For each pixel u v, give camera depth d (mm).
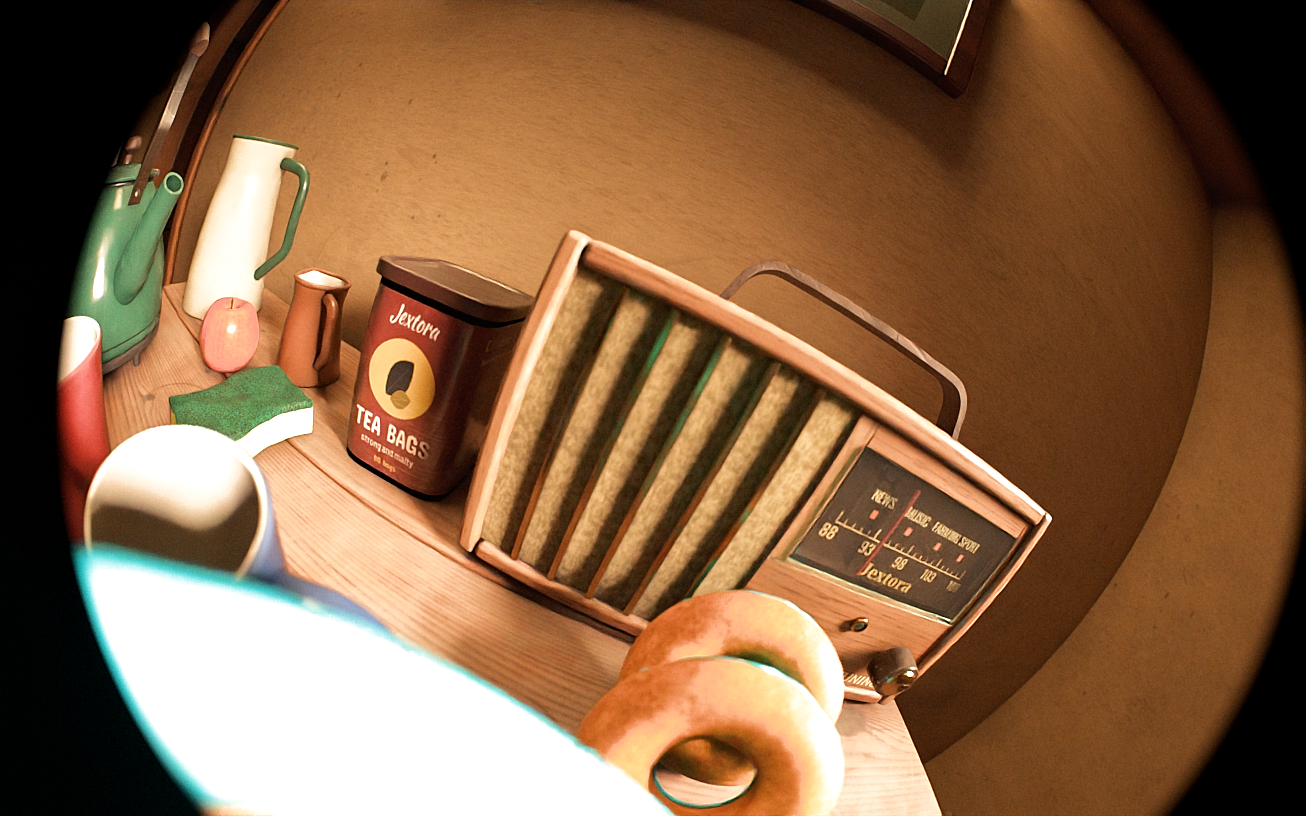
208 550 57
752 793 89
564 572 192
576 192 304
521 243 317
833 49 250
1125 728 211
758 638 135
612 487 176
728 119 283
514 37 242
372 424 191
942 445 155
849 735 182
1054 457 382
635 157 295
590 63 260
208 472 54
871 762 162
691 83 270
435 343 181
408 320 175
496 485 181
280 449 158
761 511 175
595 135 287
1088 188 265
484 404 236
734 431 162
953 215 301
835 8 211
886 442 160
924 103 263
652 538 182
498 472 179
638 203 308
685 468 171
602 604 193
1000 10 180
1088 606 502
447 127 274
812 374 152
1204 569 207
